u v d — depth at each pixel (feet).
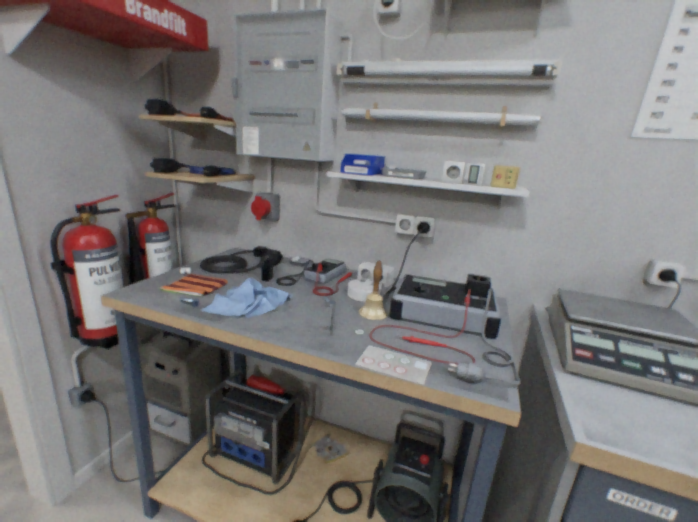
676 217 3.247
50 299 3.918
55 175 3.749
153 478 4.189
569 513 2.165
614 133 3.237
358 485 4.397
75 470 4.567
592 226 3.496
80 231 3.738
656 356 2.546
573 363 2.559
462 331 2.965
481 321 3.022
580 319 2.819
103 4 2.953
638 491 1.979
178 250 5.462
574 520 2.163
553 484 2.292
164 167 4.047
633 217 3.359
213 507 4.011
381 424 5.073
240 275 4.073
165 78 4.706
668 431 2.121
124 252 4.654
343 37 3.835
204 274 4.026
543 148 3.463
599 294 3.637
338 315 3.280
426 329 3.135
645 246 3.388
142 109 4.531
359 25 3.746
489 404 2.239
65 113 3.736
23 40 3.324
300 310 3.324
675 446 2.012
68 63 3.685
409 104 3.785
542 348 3.099
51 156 3.685
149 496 4.182
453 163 3.459
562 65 3.236
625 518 2.047
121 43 4.013
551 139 3.419
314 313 3.285
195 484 4.260
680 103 3.022
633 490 1.988
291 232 4.733
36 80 3.462
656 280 3.310
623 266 3.496
